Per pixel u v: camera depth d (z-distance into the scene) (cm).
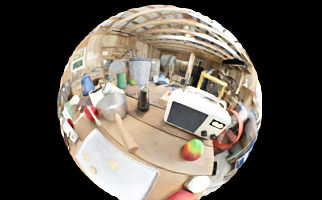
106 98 27.5
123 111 26.0
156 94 59.2
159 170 13.3
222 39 71.0
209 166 12.7
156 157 16.8
